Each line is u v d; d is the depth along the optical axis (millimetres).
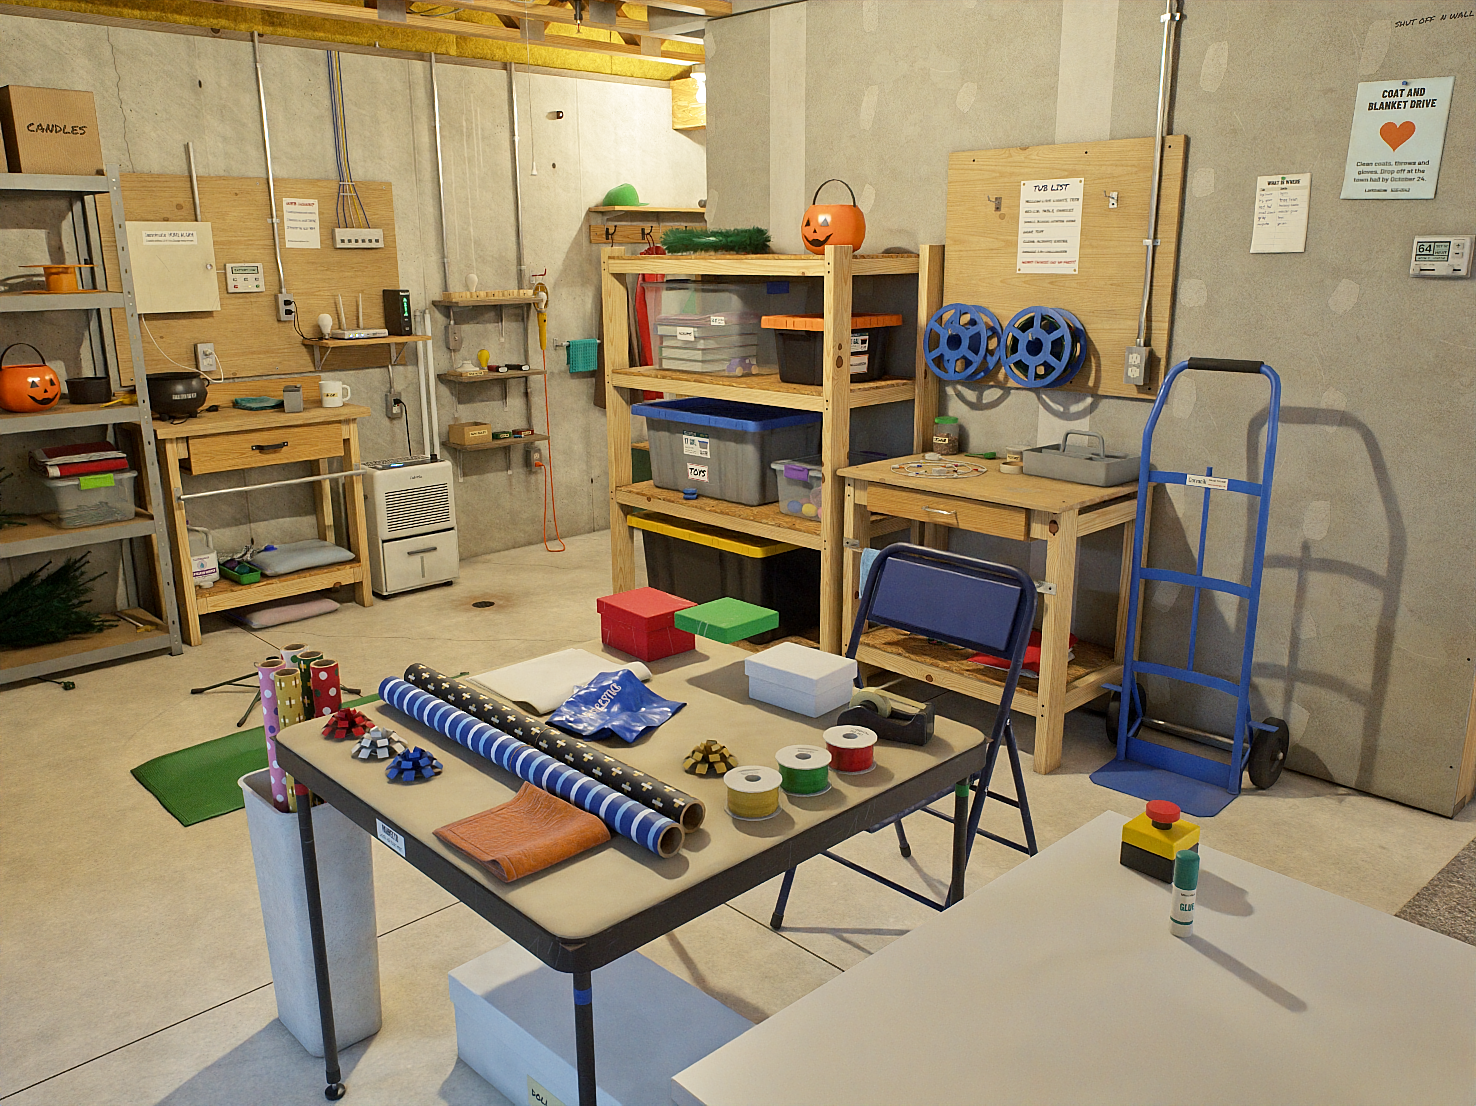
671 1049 1952
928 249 3849
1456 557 2957
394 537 5055
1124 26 3330
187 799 3252
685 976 2452
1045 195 3582
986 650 2401
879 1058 1111
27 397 4000
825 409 3675
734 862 1519
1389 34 2857
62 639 4347
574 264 5920
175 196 4561
